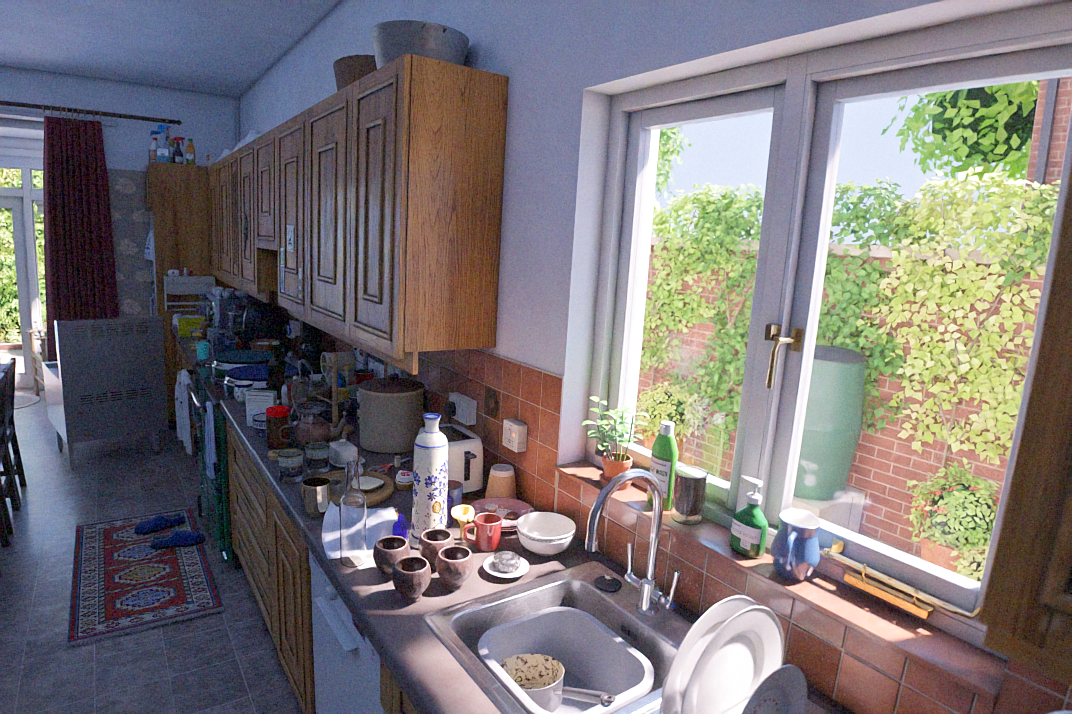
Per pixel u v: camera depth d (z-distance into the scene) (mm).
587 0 1596
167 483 4123
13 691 2147
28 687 2177
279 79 4301
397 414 2324
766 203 1351
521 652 1389
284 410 2306
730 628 951
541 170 1808
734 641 984
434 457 1596
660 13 1395
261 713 2178
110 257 5122
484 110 1892
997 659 982
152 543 3237
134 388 4287
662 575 1488
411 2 2467
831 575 1240
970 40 973
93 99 4929
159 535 3294
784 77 1260
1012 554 602
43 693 2157
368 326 2068
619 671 1320
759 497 1304
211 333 3992
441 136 1828
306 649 1898
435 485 1610
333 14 3274
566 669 1432
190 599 2826
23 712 2056
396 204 1824
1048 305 567
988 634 664
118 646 2461
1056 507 569
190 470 4377
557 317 1787
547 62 1753
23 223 5888
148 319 4283
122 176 5156
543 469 1876
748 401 1422
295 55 3930
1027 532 590
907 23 1020
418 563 1429
